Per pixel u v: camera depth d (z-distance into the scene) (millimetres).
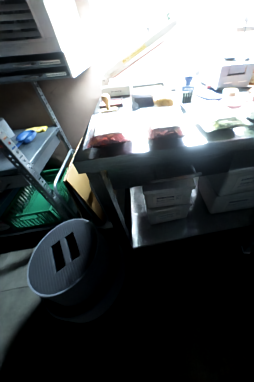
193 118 501
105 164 380
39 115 964
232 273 840
